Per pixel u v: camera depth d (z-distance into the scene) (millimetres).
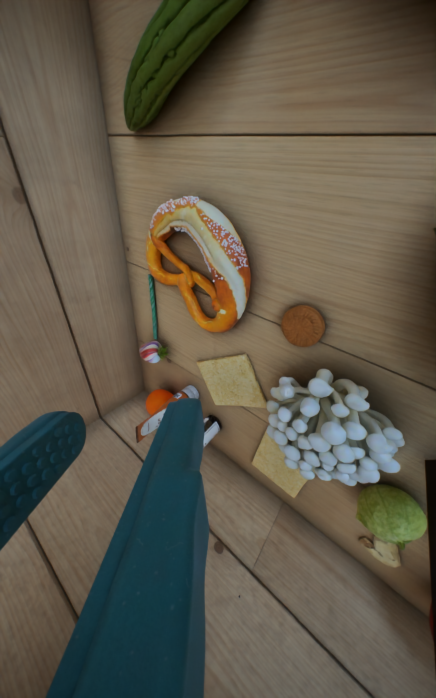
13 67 217
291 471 339
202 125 216
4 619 259
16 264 278
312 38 150
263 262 236
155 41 175
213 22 160
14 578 286
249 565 324
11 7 203
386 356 202
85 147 284
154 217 274
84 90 263
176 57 179
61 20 229
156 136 252
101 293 379
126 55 234
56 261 310
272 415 233
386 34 132
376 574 327
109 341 431
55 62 237
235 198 226
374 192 163
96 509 356
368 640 280
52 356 357
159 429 63
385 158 152
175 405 75
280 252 221
